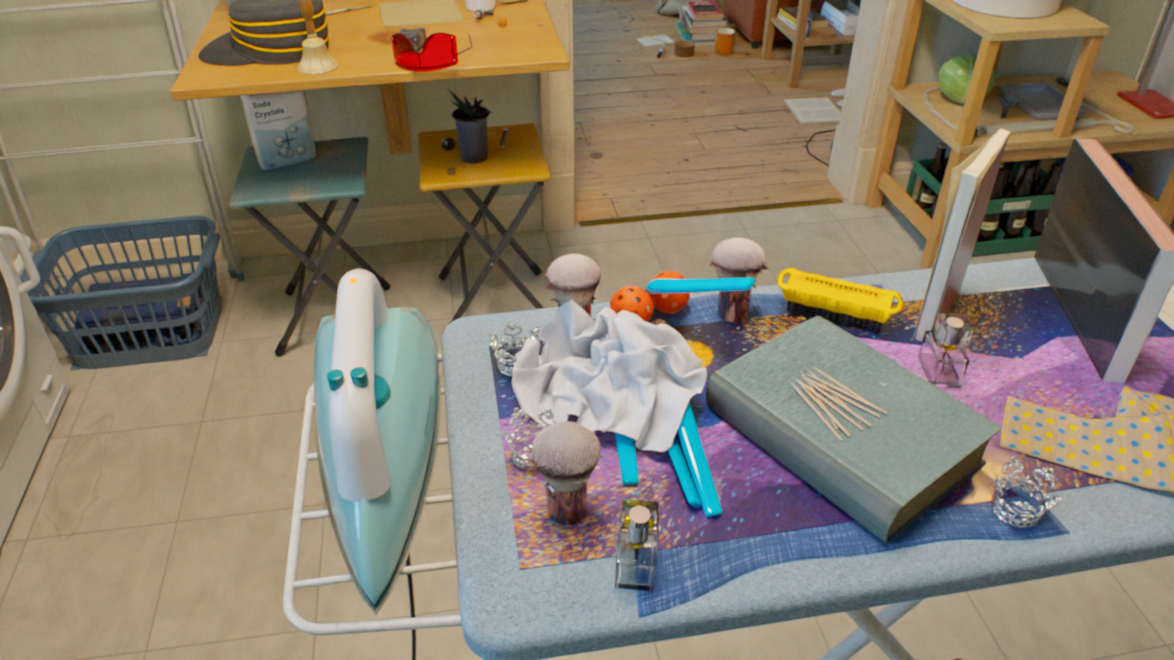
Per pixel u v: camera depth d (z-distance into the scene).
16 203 2.372
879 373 0.728
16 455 1.810
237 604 1.622
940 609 1.596
